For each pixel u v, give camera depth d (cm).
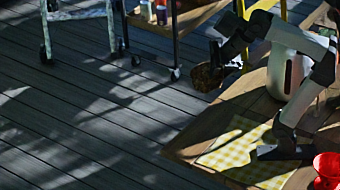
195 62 407.0
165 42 427.8
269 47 332.0
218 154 224.1
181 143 229.8
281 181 212.1
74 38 437.1
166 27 380.8
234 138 230.6
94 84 392.5
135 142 347.0
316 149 222.3
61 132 356.8
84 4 475.5
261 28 192.9
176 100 375.6
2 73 407.4
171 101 375.0
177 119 361.3
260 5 322.1
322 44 193.2
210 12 389.1
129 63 409.4
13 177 329.5
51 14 404.5
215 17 451.4
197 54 414.2
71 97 382.8
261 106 244.9
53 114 370.2
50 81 397.2
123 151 341.6
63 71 405.4
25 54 423.5
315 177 213.1
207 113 243.0
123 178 325.0
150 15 386.1
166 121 360.3
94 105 375.4
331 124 234.5
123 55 414.8
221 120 239.2
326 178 200.3
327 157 208.4
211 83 211.5
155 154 338.5
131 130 355.6
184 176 324.1
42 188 322.1
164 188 317.9
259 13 195.2
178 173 326.1
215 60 206.1
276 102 246.4
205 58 410.0
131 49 397.1
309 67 238.8
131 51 395.2
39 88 391.7
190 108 368.9
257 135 231.3
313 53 195.0
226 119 239.6
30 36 441.8
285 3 338.0
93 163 335.1
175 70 383.6
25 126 362.7
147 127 356.8
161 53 417.1
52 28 449.3
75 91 387.5
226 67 206.2
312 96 204.3
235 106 245.6
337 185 206.4
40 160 340.2
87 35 439.6
